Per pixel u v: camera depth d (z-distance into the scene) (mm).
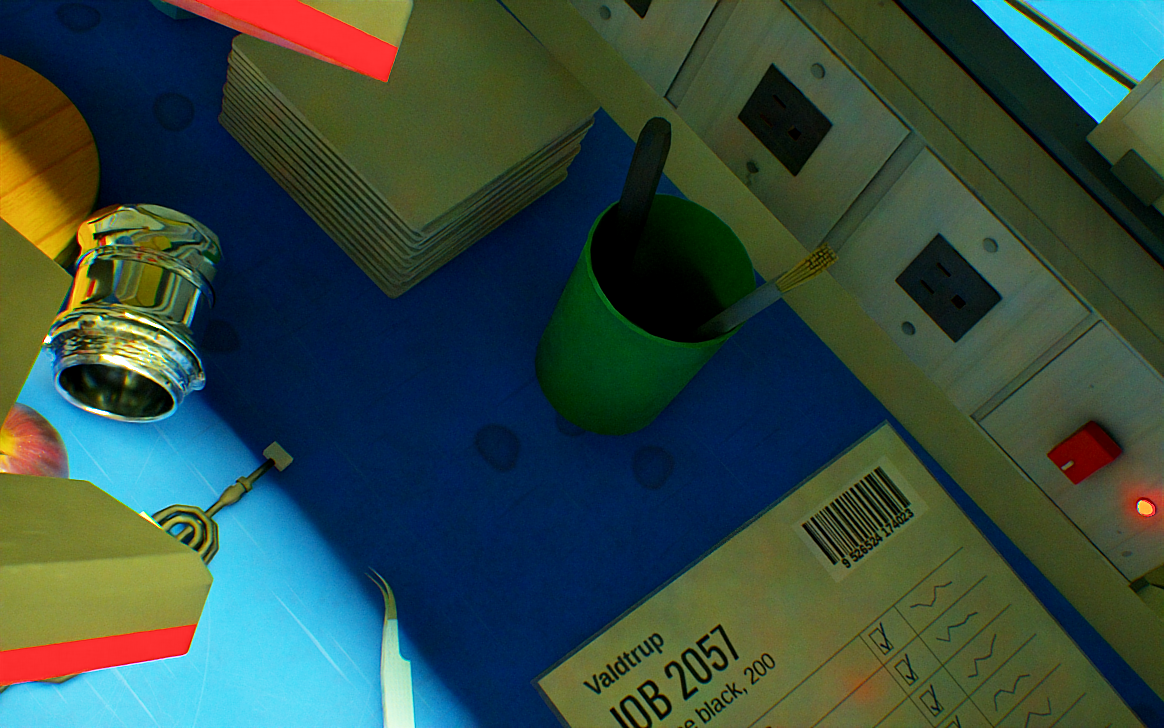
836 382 687
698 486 637
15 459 503
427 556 583
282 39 116
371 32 121
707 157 731
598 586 600
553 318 614
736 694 594
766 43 569
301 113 598
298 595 559
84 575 117
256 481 576
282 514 572
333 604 562
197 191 629
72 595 115
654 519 622
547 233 676
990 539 671
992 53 568
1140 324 528
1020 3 812
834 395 683
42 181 587
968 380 585
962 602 649
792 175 596
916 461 678
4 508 123
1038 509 691
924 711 617
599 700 575
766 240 717
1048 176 550
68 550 119
